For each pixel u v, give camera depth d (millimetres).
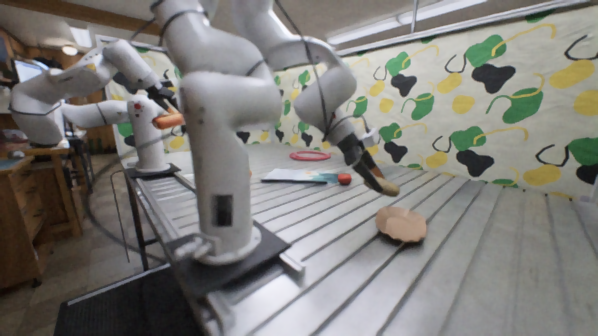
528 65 783
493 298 337
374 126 1254
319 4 2514
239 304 319
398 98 1132
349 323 293
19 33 3663
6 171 1130
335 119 496
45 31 3547
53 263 1500
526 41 777
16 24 3270
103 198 2606
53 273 1409
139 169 898
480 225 560
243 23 454
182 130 331
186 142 1505
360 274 383
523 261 424
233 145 343
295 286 354
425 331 284
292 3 2501
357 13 2724
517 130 830
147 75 687
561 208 672
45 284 1320
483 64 870
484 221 581
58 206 1723
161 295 1250
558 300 335
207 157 332
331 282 363
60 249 1650
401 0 2395
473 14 2699
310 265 403
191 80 305
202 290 311
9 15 2955
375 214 621
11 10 2802
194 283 323
